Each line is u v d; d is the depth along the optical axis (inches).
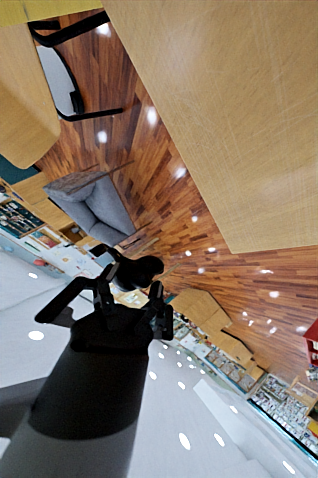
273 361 153.92
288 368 137.58
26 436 2.36
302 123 5.15
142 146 34.85
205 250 55.85
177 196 41.39
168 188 40.96
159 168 37.14
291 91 4.76
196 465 70.78
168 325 5.91
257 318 80.93
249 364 245.98
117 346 4.19
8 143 28.43
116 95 28.85
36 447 2.21
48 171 91.70
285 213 7.90
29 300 105.20
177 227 54.55
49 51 28.34
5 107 26.58
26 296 95.43
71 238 197.41
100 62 25.88
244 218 9.69
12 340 65.01
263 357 170.73
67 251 200.71
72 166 65.85
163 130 28.88
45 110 26.25
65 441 2.25
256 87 5.11
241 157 7.04
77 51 26.66
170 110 7.23
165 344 315.14
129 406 2.93
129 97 27.70
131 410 2.95
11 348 61.13
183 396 133.43
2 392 3.49
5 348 59.33
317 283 36.64
